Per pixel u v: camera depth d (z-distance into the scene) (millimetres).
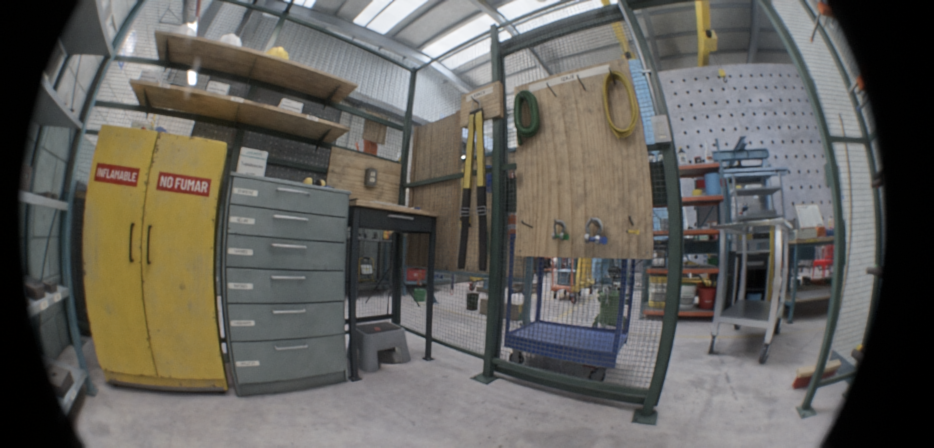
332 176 1665
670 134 914
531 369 1228
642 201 940
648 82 912
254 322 900
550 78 1269
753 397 501
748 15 3229
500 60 1591
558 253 1185
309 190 1133
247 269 906
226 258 840
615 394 946
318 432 740
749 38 3998
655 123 884
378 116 1993
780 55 3422
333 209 1221
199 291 743
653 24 6303
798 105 2822
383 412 977
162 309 599
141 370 443
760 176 3680
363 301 3254
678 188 889
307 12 6510
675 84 6524
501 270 1480
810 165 2767
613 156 1038
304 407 885
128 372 382
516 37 1523
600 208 1068
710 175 1936
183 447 330
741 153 4173
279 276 986
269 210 992
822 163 2281
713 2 3884
